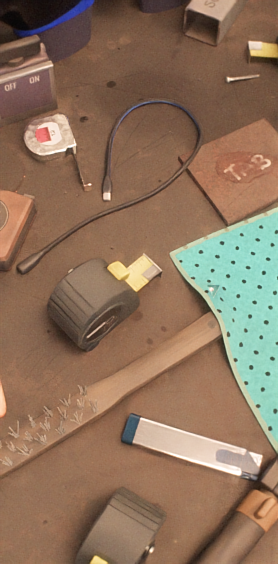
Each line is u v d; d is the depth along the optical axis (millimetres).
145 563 528
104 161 716
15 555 530
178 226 679
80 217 684
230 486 559
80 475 564
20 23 704
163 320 632
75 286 564
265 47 783
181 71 779
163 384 603
